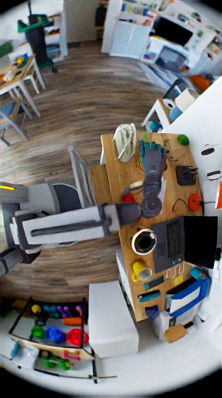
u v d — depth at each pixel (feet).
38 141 4.147
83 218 1.066
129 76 5.265
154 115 5.105
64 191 3.366
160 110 3.325
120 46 4.451
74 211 1.086
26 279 3.458
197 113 1.805
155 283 1.882
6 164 3.823
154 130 4.612
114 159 2.016
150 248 1.646
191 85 6.379
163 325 1.671
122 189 1.988
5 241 3.506
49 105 4.346
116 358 1.114
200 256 1.626
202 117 1.721
